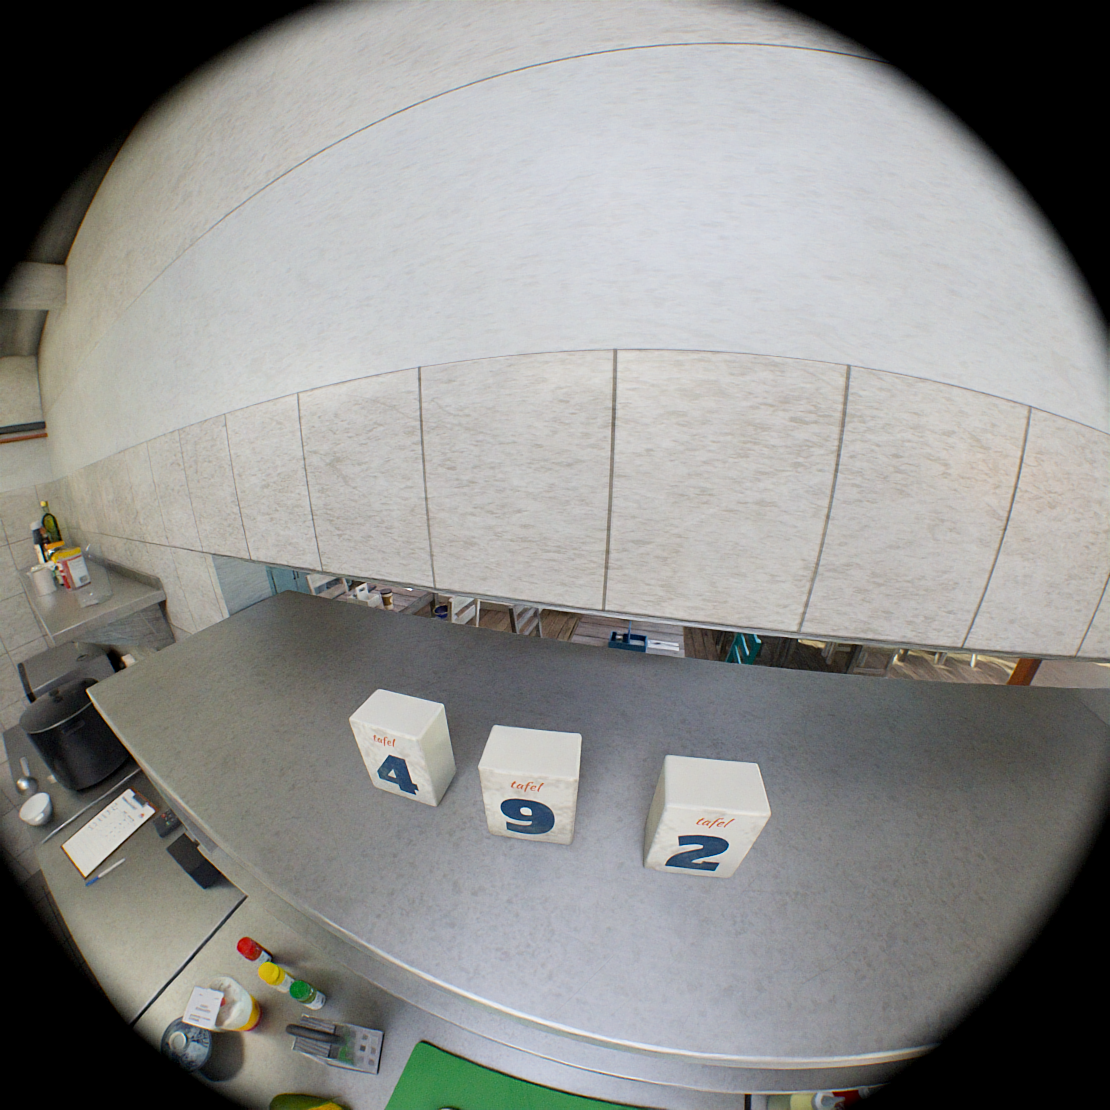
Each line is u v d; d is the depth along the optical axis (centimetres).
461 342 31.2
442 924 18.6
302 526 45.3
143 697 34.9
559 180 23.3
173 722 32.2
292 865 20.7
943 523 23.2
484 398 32.3
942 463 21.8
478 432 33.6
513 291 28.2
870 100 12.4
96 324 51.1
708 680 45.0
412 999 33.7
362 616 62.0
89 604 59.8
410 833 25.1
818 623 29.9
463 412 33.3
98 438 65.2
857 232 18.2
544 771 22.3
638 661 49.9
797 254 20.6
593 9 14.6
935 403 20.5
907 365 20.6
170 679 39.5
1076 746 20.8
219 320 38.7
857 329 21.2
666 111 18.5
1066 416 15.6
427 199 26.6
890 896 16.5
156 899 51.0
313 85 22.5
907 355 20.4
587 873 22.5
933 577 24.9
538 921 19.2
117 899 46.1
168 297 40.5
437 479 36.6
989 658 273.2
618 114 19.6
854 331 21.3
